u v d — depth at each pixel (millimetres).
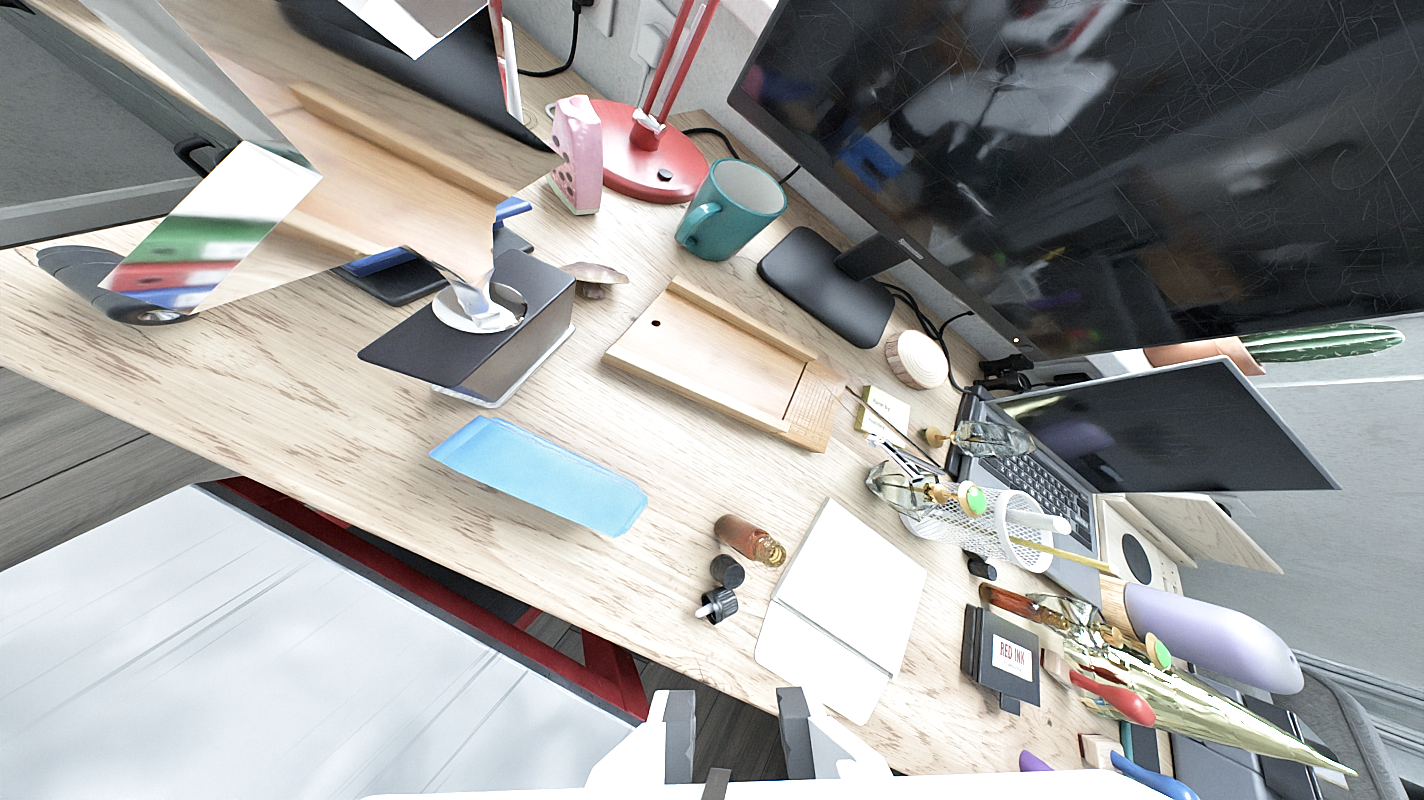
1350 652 799
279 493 242
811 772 94
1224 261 236
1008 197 258
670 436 259
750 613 238
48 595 170
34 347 143
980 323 537
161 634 180
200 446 153
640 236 318
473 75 56
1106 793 69
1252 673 332
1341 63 155
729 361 293
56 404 533
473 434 166
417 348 122
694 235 312
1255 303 249
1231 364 320
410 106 51
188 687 178
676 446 258
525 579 189
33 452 508
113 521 186
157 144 591
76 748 159
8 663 159
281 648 196
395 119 51
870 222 326
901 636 283
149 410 150
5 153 499
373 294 197
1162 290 268
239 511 207
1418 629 630
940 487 283
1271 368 428
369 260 153
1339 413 401
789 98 263
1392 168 174
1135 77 183
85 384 145
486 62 57
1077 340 340
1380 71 153
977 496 254
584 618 194
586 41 466
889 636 277
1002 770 287
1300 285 229
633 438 245
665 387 267
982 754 283
